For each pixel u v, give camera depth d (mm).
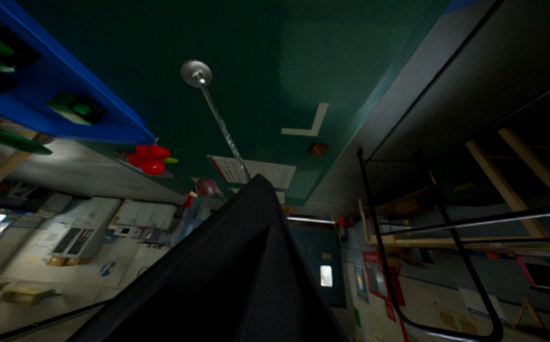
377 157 1450
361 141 1267
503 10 561
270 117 206
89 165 2445
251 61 145
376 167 1615
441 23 604
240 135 248
